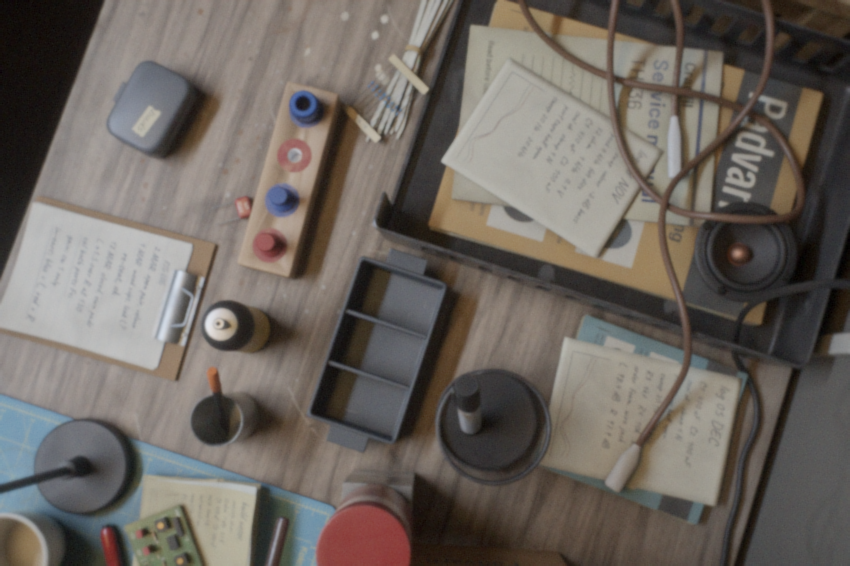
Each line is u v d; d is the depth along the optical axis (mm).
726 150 701
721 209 651
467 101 700
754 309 689
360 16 725
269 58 721
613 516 692
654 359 693
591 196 690
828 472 613
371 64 721
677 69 684
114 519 688
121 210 711
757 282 647
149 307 700
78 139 716
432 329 674
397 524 506
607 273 692
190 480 681
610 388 690
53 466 678
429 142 712
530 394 699
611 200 690
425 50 722
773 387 700
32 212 702
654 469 685
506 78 700
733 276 653
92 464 678
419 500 692
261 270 687
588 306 701
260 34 723
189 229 710
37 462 679
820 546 590
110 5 725
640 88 691
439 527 691
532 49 704
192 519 678
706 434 688
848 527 563
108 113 717
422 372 701
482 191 692
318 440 696
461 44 719
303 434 697
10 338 702
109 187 712
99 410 698
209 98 719
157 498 678
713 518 692
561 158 693
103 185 713
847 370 634
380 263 678
